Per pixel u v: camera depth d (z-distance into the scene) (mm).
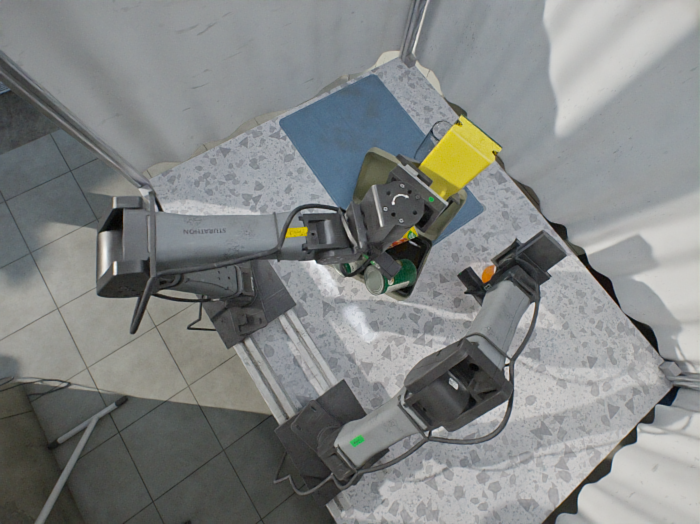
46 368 1391
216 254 352
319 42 812
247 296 623
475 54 833
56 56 532
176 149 820
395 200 371
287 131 920
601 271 885
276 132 918
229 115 849
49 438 1325
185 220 342
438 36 917
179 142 809
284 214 391
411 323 809
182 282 442
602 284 1618
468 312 830
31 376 1377
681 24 496
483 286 664
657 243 716
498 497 723
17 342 1407
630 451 755
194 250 339
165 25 582
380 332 796
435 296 833
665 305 761
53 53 527
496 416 769
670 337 825
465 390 434
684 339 793
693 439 678
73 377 1391
